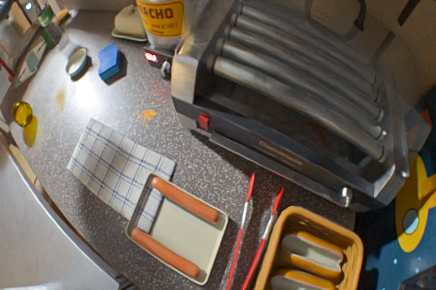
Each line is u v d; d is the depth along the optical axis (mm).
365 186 246
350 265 262
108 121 409
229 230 331
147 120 408
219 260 312
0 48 903
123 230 326
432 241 159
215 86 402
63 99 438
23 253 307
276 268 282
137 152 378
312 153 266
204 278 298
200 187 358
